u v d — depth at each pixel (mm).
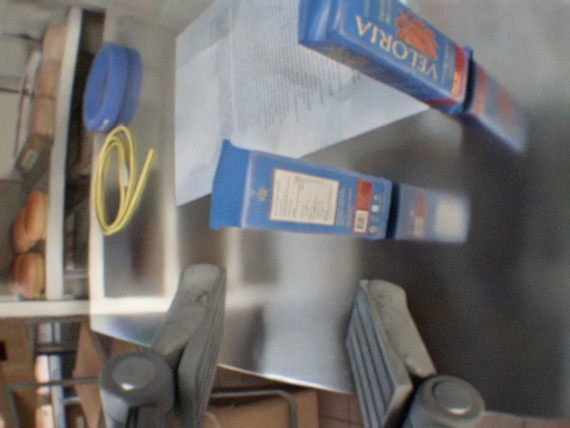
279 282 317
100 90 700
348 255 269
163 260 466
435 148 225
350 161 272
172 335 91
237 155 175
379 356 95
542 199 179
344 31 143
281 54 329
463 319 207
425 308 225
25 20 853
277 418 1303
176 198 448
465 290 207
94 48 1032
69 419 3029
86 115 672
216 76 403
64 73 773
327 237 283
